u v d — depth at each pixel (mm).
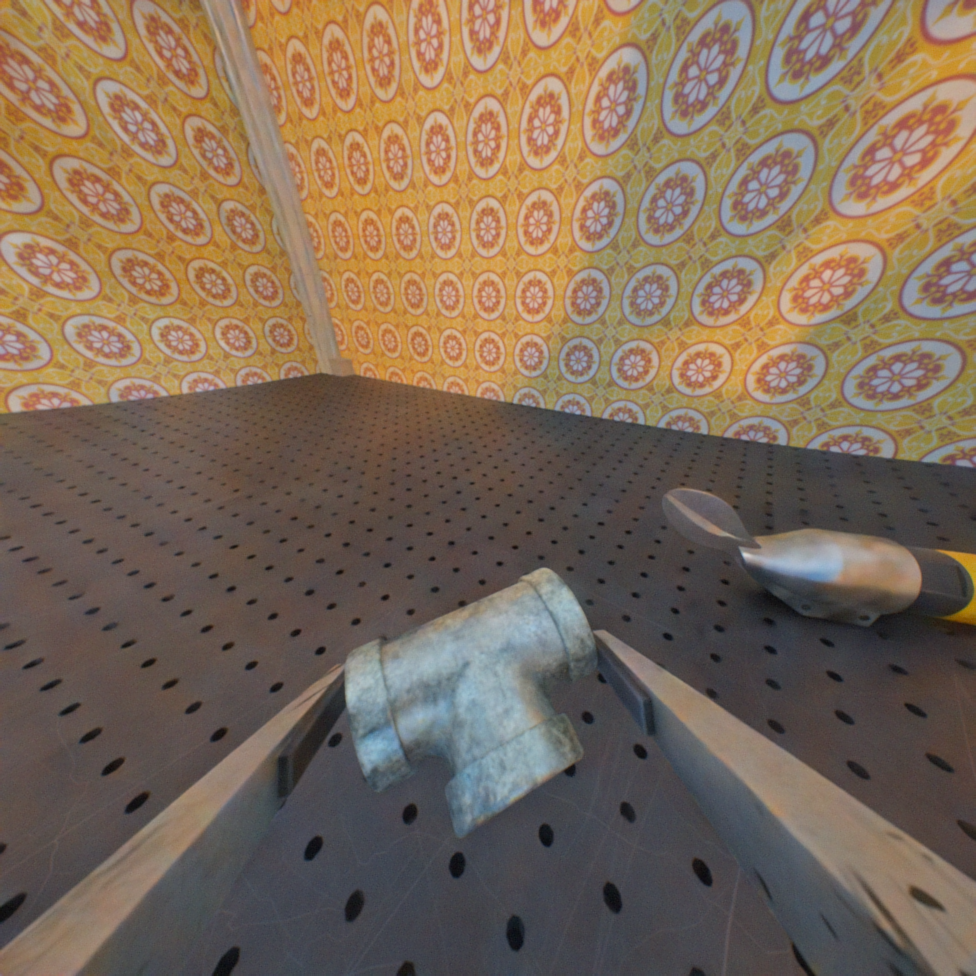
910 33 358
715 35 402
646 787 165
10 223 558
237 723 190
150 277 652
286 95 682
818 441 479
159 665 219
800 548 233
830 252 412
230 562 294
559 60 466
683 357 512
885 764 180
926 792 173
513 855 147
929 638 238
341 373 876
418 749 78
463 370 723
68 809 170
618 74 443
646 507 362
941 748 188
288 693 201
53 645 236
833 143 388
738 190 426
